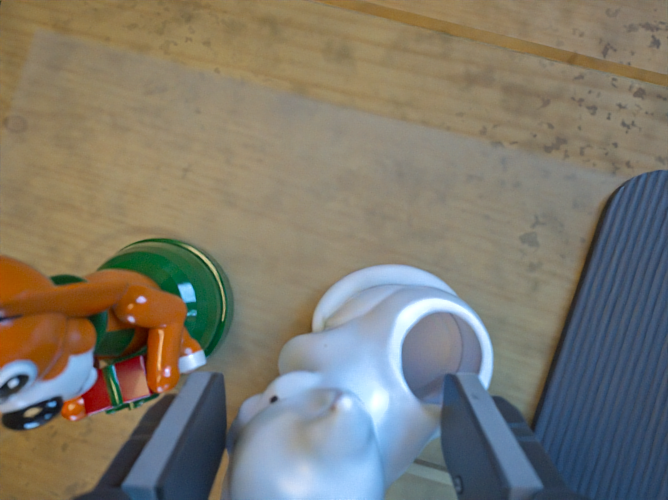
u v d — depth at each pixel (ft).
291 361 0.413
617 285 0.537
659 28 0.576
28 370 0.261
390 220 0.564
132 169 0.577
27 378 0.263
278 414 0.300
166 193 0.573
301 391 0.325
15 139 0.583
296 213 0.567
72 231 0.572
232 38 0.588
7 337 0.247
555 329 0.549
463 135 0.571
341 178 0.570
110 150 0.579
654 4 0.579
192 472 0.271
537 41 0.578
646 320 0.533
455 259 0.558
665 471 0.519
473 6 0.584
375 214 0.565
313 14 0.588
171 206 0.572
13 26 0.596
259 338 0.556
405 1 0.587
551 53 0.582
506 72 0.576
